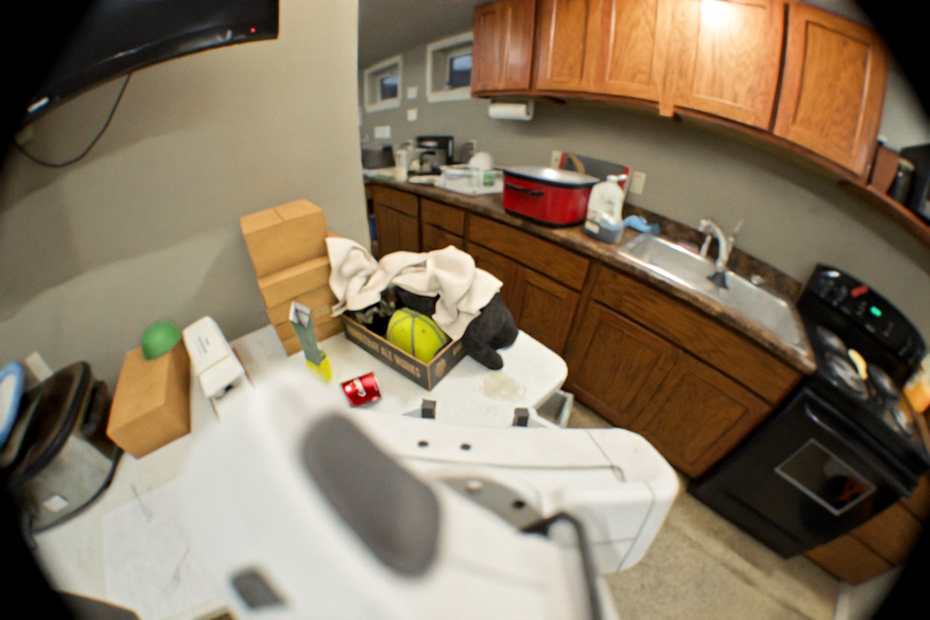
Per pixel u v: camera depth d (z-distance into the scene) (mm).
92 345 414
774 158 724
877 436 307
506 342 801
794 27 266
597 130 1319
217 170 565
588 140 1386
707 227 1113
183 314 654
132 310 509
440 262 739
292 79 573
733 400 795
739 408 780
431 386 670
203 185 554
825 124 375
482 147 1960
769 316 895
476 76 1353
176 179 485
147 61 163
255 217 645
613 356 1173
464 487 94
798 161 637
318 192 832
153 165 415
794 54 329
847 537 351
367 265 731
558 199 1057
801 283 805
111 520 233
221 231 656
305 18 476
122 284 461
